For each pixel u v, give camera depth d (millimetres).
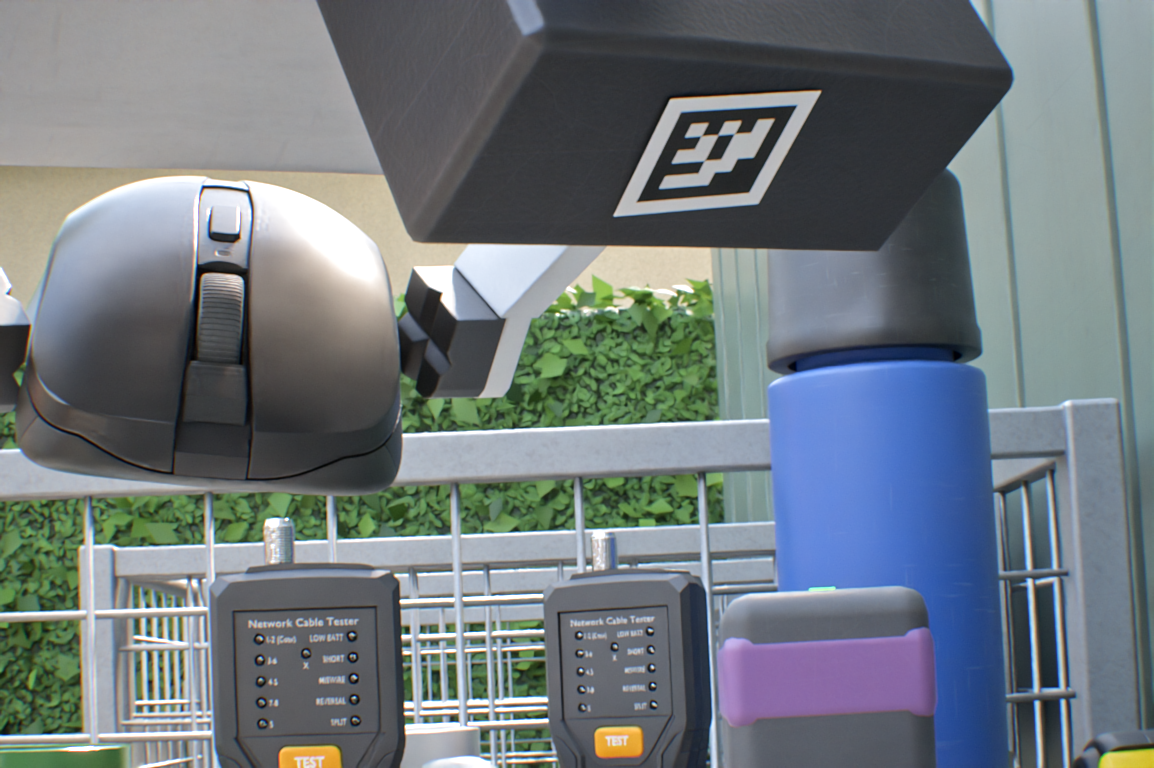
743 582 1861
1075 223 979
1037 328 1078
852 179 236
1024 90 1081
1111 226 926
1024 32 1073
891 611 491
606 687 714
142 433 282
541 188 215
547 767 2812
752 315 2377
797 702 489
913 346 691
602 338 2900
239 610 611
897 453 678
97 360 289
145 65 279
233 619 611
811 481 689
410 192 215
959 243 706
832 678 489
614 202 222
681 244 234
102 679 1392
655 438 856
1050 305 1049
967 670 673
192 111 286
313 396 292
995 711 681
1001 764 680
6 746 631
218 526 2849
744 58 210
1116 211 927
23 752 562
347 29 226
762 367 2332
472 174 209
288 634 611
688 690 700
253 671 608
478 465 852
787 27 215
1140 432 900
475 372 352
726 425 857
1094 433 856
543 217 220
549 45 197
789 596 496
